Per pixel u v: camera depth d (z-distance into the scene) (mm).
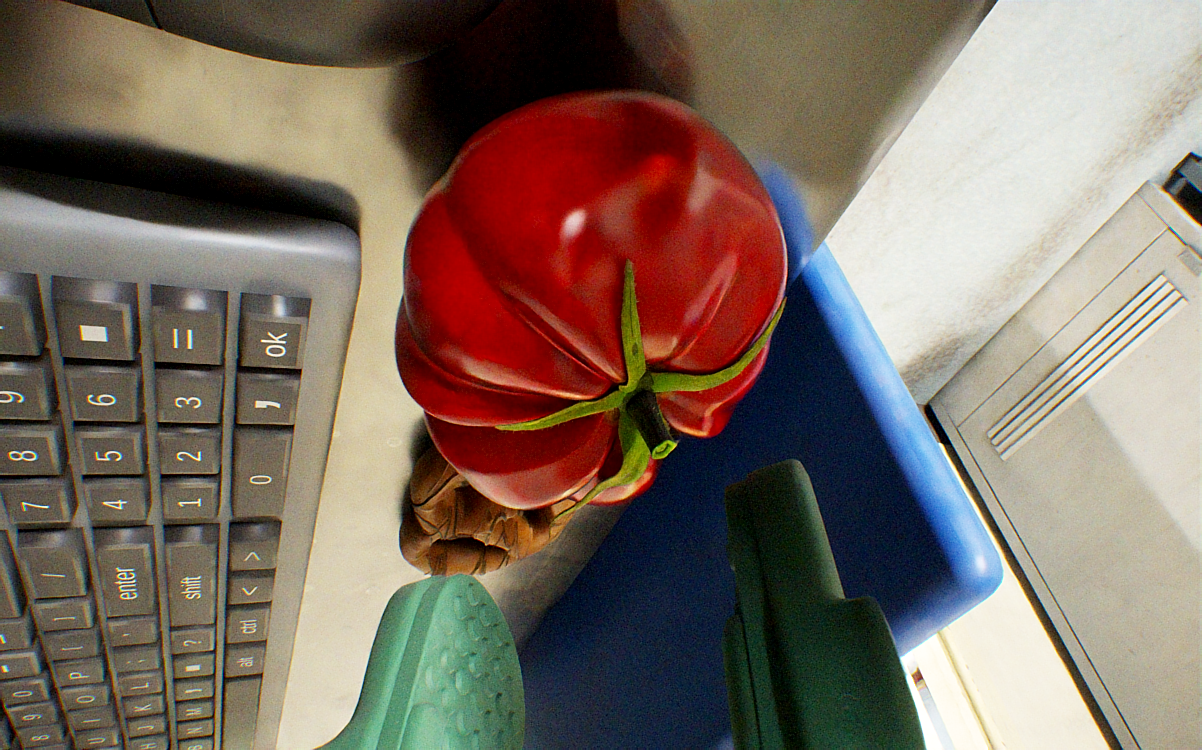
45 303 150
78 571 208
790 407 266
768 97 178
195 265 155
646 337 133
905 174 1278
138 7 103
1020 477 1619
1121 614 1403
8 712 254
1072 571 1496
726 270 138
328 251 165
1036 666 1449
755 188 144
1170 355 1380
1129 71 1233
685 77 169
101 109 142
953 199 1353
